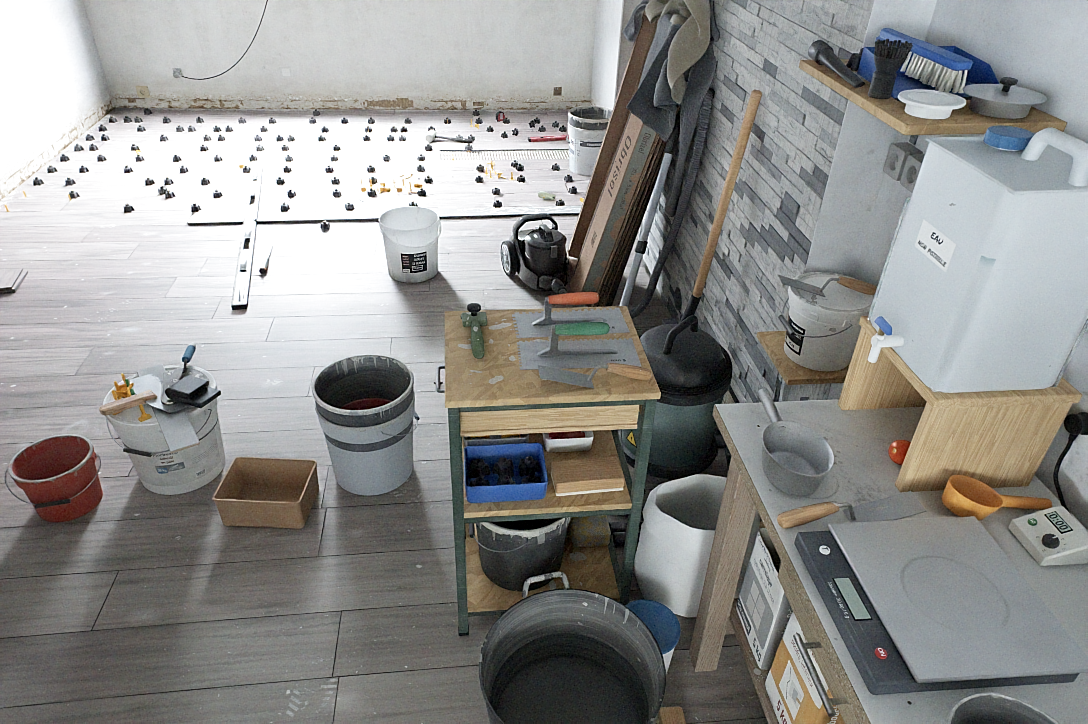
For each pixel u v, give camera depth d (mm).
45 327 3284
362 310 3475
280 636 2054
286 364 3104
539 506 1838
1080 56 1370
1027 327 1245
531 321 1894
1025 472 1424
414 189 4694
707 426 2442
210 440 2465
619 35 5011
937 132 1383
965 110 1452
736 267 2656
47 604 2126
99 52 5628
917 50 1595
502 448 1936
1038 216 1131
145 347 3179
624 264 3384
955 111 1445
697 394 2317
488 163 5090
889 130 1919
